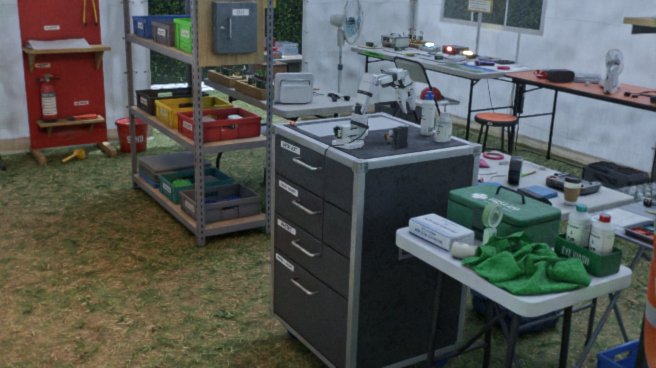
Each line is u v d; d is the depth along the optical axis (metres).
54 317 3.272
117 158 5.774
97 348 3.031
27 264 3.805
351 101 4.478
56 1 5.524
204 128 4.002
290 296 2.963
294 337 3.146
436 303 2.449
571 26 5.883
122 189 5.037
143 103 4.737
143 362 2.940
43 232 4.237
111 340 3.096
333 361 2.726
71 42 5.568
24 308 3.344
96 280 3.649
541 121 6.281
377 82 2.576
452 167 2.627
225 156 5.931
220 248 4.092
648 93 5.101
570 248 2.205
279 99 4.332
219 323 3.244
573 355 3.099
